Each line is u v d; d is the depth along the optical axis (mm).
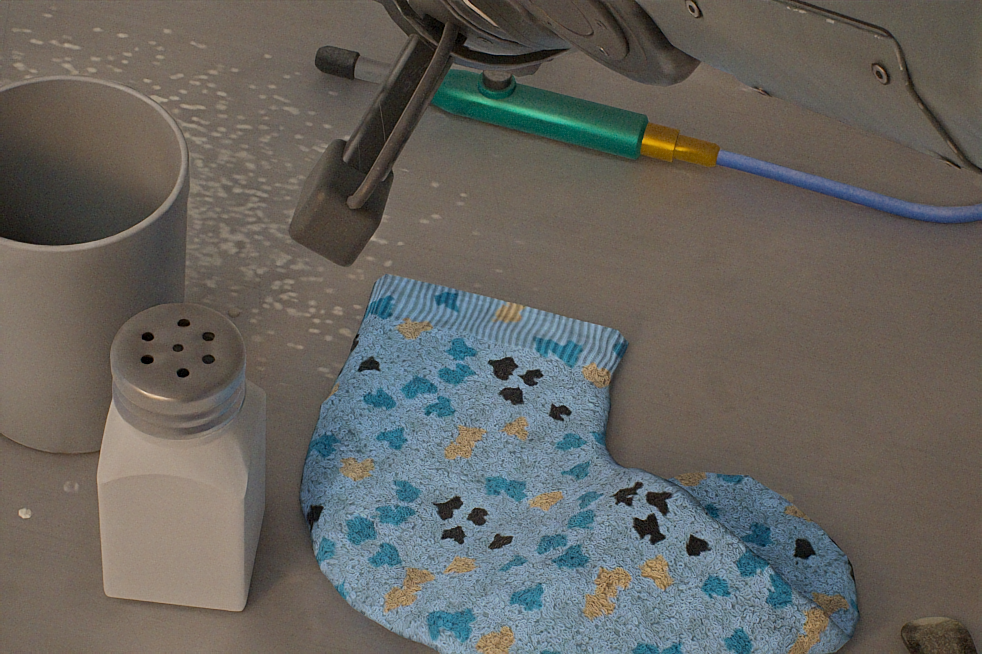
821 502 909
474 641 835
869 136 1034
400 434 906
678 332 958
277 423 918
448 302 948
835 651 857
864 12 445
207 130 1014
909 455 925
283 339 944
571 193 1003
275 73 1038
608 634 831
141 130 884
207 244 973
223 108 1023
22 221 915
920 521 906
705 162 1007
